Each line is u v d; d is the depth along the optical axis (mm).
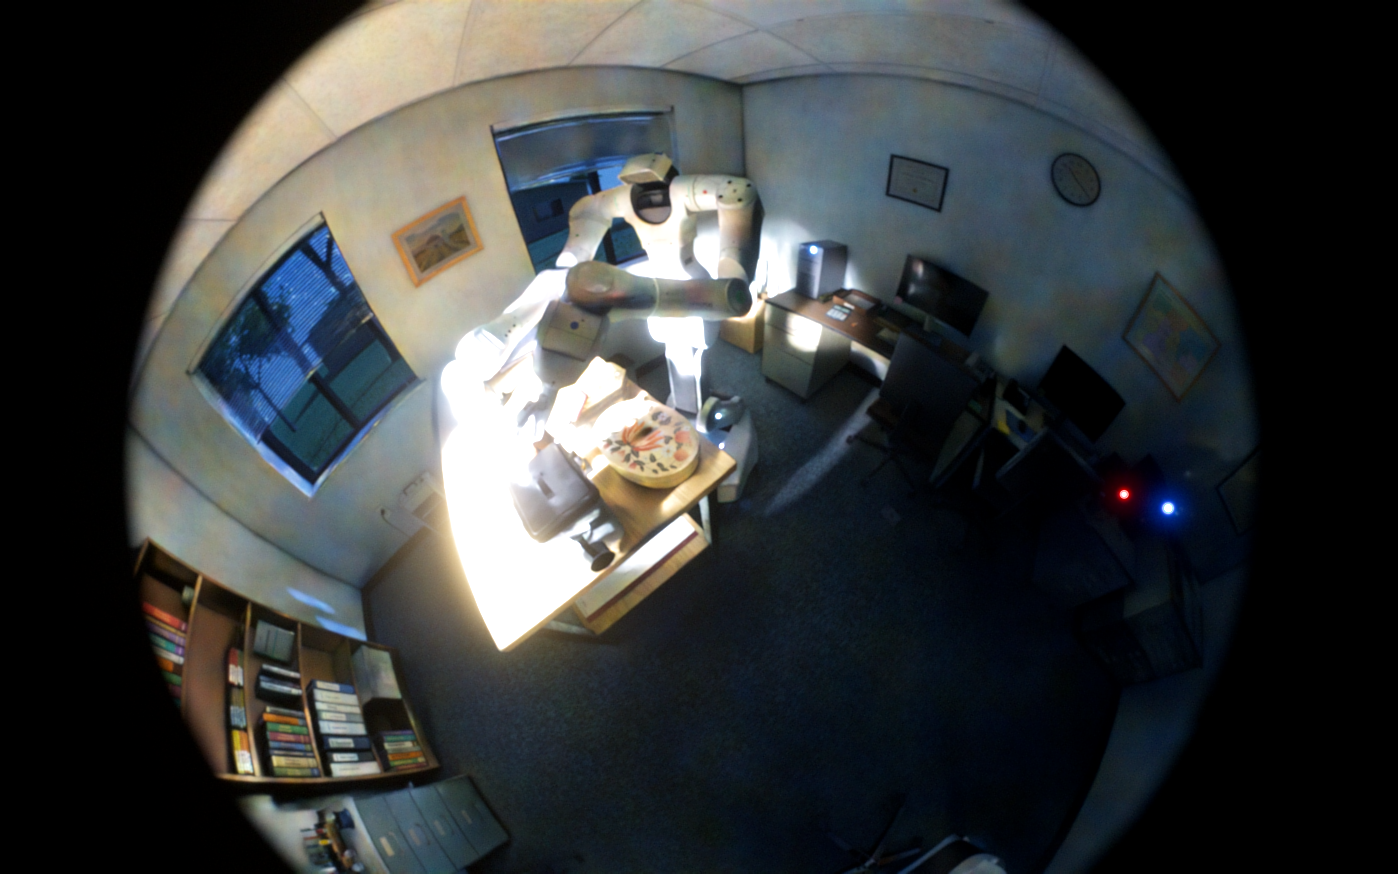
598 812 697
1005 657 840
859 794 652
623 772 854
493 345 506
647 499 702
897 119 598
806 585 1362
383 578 1435
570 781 799
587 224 598
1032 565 1094
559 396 838
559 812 669
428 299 953
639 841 596
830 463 1776
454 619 1304
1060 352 680
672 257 671
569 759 879
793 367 1885
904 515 1506
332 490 907
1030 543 1184
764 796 742
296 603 556
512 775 770
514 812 616
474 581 590
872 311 1564
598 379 864
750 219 465
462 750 801
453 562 1540
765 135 1222
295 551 699
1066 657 615
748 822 656
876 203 1160
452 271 961
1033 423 924
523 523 473
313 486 822
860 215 1307
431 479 1366
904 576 1297
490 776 737
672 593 1406
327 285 464
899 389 1146
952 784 504
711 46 426
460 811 429
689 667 1180
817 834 549
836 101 716
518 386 1055
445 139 436
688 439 718
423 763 609
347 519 1053
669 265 699
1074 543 718
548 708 1043
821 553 1451
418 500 1301
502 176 784
